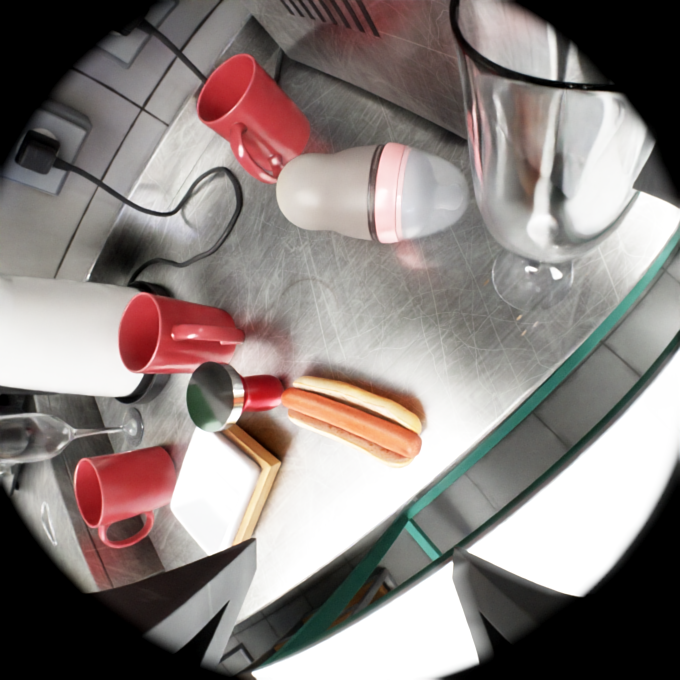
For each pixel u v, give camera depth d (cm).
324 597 120.6
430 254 27.3
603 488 23.0
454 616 26.8
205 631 6.0
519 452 96.3
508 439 98.4
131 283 46.0
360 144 32.1
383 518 26.4
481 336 24.6
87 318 33.7
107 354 35.4
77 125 30.3
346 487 28.3
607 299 20.6
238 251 38.7
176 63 35.9
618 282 20.4
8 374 28.2
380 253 29.6
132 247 48.2
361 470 27.8
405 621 28.9
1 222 33.9
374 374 28.4
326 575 121.6
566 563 23.3
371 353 28.8
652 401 22.1
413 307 27.4
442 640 26.8
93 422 54.0
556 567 23.6
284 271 34.8
